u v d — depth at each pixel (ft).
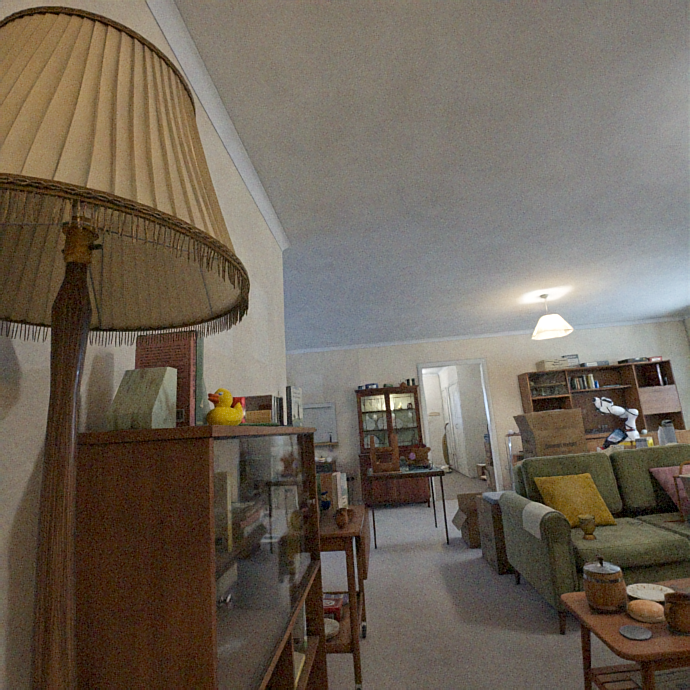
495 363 20.090
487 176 7.233
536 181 7.464
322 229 8.784
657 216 9.059
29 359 2.124
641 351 19.579
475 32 4.419
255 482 3.940
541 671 5.333
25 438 2.048
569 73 5.027
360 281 12.048
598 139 6.340
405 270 11.440
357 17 4.177
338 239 9.301
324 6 4.032
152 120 1.345
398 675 5.591
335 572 10.209
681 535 6.478
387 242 9.626
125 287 2.152
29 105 1.078
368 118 5.670
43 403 2.195
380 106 5.461
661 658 3.319
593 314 18.072
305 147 6.179
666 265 12.327
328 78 4.945
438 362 20.294
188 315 2.156
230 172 5.934
